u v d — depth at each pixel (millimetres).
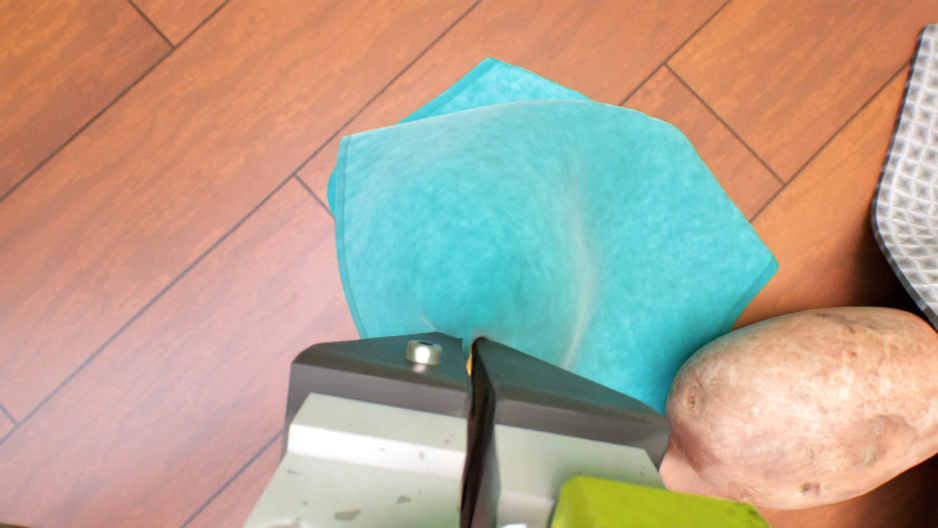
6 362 201
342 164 183
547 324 140
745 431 156
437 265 131
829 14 219
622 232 199
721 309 208
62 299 203
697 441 165
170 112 209
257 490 200
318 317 205
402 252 139
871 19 219
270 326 205
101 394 201
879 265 212
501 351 111
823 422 150
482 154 153
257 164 209
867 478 155
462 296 123
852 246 213
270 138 209
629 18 217
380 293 143
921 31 218
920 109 214
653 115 214
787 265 211
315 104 211
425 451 62
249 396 203
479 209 138
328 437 62
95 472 199
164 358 203
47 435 200
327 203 208
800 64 217
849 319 168
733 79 216
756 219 212
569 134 174
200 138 209
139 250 205
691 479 205
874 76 218
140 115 209
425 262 133
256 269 206
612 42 216
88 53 210
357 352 79
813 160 215
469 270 127
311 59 212
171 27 211
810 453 151
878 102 217
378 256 145
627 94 214
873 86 217
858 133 216
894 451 153
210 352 203
